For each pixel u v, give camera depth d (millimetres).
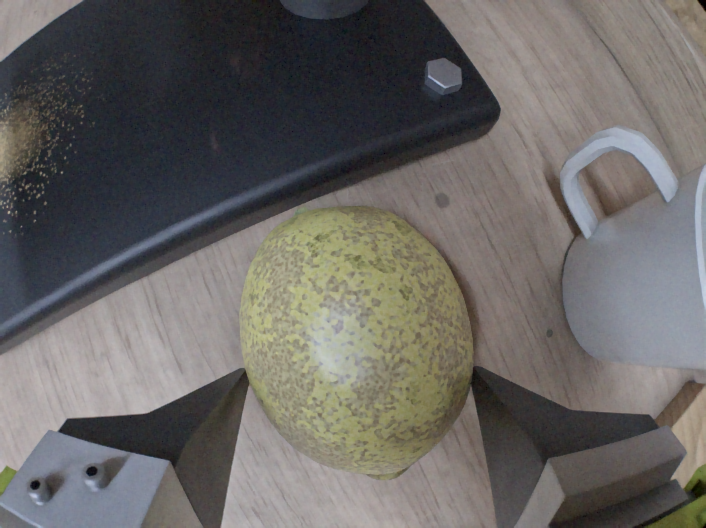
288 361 101
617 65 204
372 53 159
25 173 143
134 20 160
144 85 153
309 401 99
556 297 175
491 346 170
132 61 155
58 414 154
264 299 108
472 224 178
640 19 159
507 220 179
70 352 160
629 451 61
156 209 144
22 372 156
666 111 181
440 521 156
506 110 189
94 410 156
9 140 147
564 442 71
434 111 156
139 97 152
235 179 148
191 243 151
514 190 182
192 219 145
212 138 150
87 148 147
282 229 120
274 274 109
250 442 159
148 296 167
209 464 88
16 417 151
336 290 101
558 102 193
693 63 137
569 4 211
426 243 119
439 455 161
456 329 110
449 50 162
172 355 163
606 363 171
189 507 72
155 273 168
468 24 199
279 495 156
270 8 162
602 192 186
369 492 158
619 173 188
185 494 72
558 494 58
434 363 101
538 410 88
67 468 59
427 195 179
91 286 142
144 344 163
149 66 155
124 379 160
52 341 160
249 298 115
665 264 98
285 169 149
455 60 161
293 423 104
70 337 161
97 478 56
